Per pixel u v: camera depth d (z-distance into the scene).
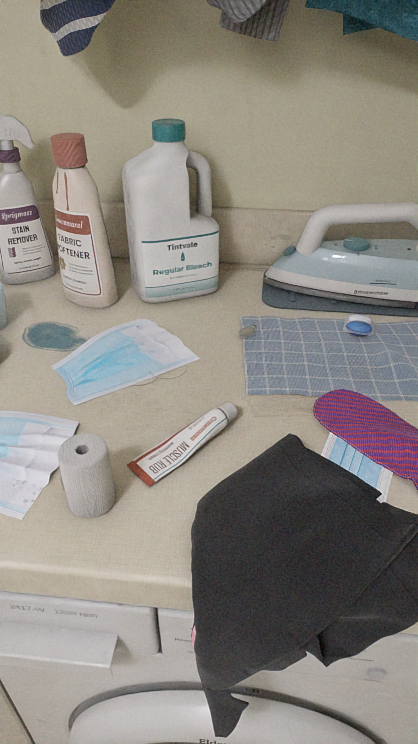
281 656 0.436
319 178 0.854
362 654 0.522
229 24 0.648
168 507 0.504
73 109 0.831
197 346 0.728
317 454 0.557
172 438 0.566
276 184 0.868
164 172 0.712
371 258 0.784
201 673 0.461
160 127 0.702
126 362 0.687
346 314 0.800
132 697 0.629
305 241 0.802
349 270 0.796
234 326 0.770
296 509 0.482
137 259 0.785
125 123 0.836
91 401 0.631
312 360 0.698
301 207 0.886
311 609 0.426
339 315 0.797
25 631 0.553
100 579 0.450
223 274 0.908
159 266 0.783
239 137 0.830
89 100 0.821
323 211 0.776
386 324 0.774
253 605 0.429
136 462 0.545
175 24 0.748
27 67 0.802
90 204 0.723
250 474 0.515
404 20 0.605
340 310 0.802
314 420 0.605
